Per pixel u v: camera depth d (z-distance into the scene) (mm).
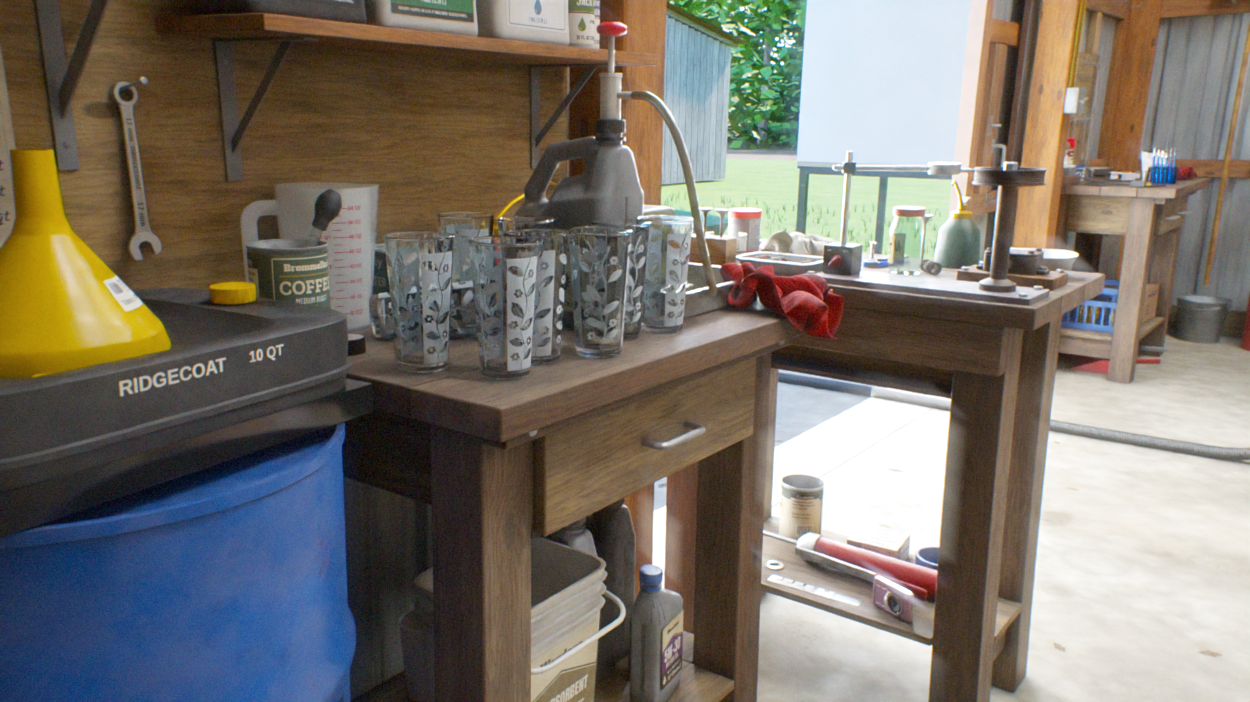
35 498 842
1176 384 4699
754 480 1778
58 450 850
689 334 1480
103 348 955
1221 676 2287
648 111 2023
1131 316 4637
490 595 1245
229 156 1440
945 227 2159
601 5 1949
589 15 1777
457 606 1266
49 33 1240
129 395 897
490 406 1105
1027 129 4537
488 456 1205
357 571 1816
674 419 1497
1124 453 3733
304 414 1071
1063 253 2106
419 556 1954
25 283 948
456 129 1781
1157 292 5151
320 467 1030
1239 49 5492
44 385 837
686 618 2325
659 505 3144
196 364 950
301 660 1026
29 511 839
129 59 1320
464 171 1810
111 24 1298
